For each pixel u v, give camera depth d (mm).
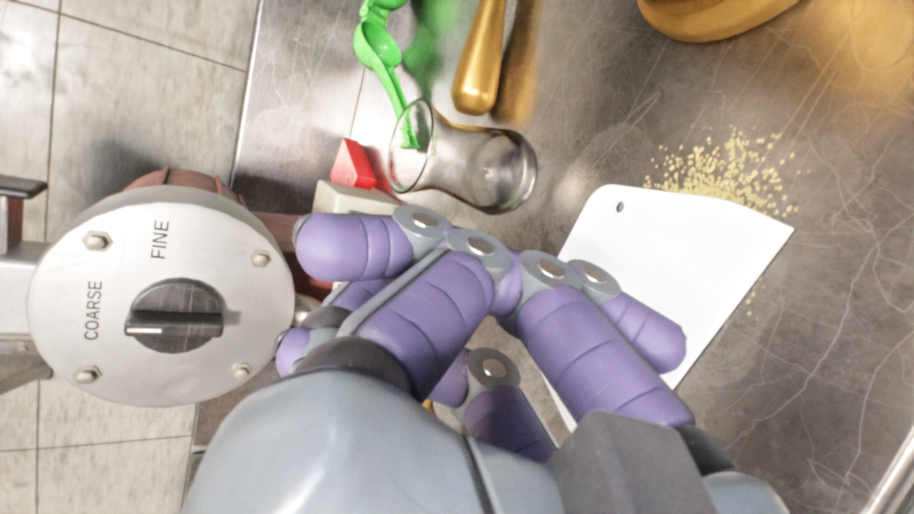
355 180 529
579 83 274
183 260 267
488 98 331
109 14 501
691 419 94
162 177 359
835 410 153
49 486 645
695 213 200
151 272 261
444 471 57
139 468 704
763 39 186
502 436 131
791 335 166
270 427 57
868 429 145
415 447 57
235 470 55
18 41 471
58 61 494
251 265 289
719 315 186
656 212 216
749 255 179
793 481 161
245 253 284
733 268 184
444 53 430
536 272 124
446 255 114
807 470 158
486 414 138
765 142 181
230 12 556
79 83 509
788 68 177
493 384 144
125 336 266
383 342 80
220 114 590
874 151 151
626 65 245
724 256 187
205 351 293
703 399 191
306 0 568
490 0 325
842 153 159
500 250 127
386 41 523
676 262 205
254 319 302
